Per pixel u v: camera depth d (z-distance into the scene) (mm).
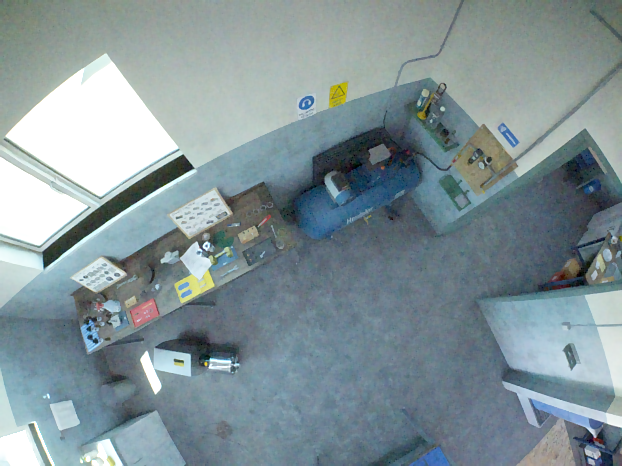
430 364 2380
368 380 2348
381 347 2460
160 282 1793
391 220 2907
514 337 2079
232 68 955
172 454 1898
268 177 2003
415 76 1636
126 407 2147
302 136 1728
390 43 1220
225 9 684
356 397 2290
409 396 2274
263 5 738
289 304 2613
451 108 1713
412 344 2460
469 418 2136
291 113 1447
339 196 1977
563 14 574
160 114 955
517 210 2964
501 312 2186
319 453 2079
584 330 1180
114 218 1330
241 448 2082
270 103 1283
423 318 2547
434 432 2113
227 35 792
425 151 2322
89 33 469
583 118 793
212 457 2023
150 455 1629
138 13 522
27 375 1162
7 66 327
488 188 1748
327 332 2519
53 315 1764
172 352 1995
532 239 2824
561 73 784
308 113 1522
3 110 415
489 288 2630
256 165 1764
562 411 1425
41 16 304
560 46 700
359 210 2271
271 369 2391
